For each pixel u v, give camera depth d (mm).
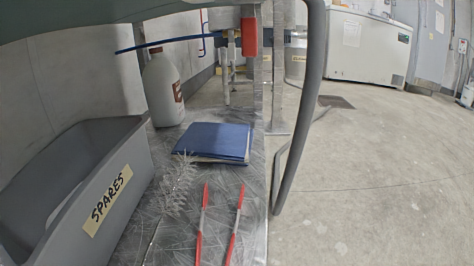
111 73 561
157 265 199
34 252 76
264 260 205
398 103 1228
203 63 1732
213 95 1430
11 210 135
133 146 277
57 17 174
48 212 220
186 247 227
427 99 1434
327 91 1446
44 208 213
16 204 150
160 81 476
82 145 343
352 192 503
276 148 751
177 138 494
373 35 1367
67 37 330
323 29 157
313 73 185
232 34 475
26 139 250
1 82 158
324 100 1237
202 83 1731
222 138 435
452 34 1247
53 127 337
